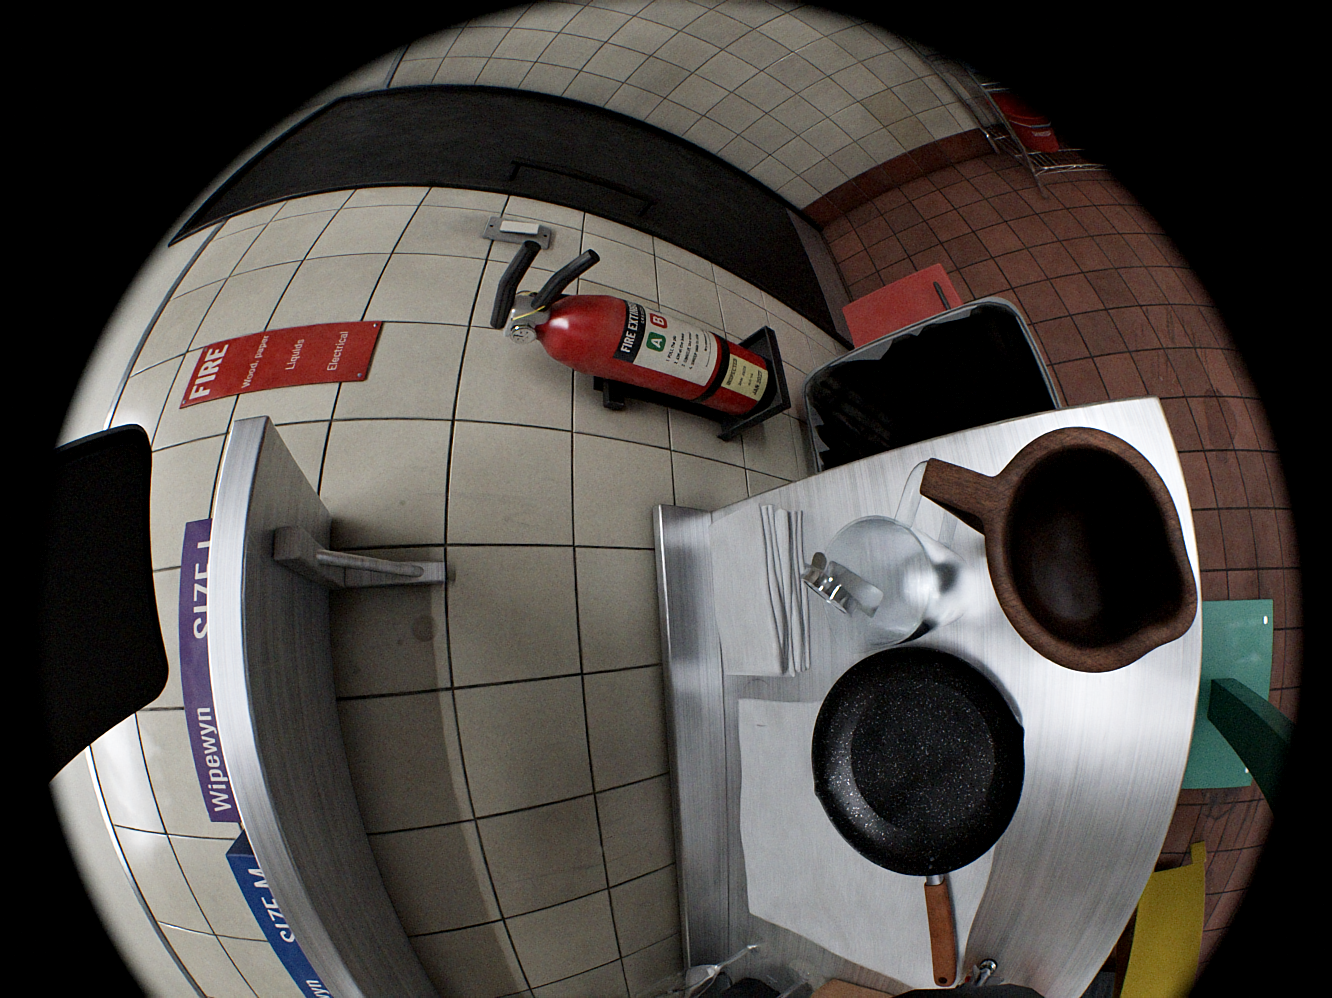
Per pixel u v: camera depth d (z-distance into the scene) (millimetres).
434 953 331
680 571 527
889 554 344
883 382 636
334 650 313
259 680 139
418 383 352
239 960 146
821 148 577
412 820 348
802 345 785
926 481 166
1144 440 111
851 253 981
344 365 291
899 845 318
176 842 140
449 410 378
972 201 468
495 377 406
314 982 133
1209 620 258
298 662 209
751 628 423
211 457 200
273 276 181
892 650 316
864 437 782
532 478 439
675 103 434
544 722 444
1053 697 213
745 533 420
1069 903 159
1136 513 94
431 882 349
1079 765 185
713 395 482
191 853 154
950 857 262
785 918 463
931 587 310
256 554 138
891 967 310
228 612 118
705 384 458
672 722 518
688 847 525
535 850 426
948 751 291
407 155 229
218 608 114
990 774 254
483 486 406
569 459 465
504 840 406
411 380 346
